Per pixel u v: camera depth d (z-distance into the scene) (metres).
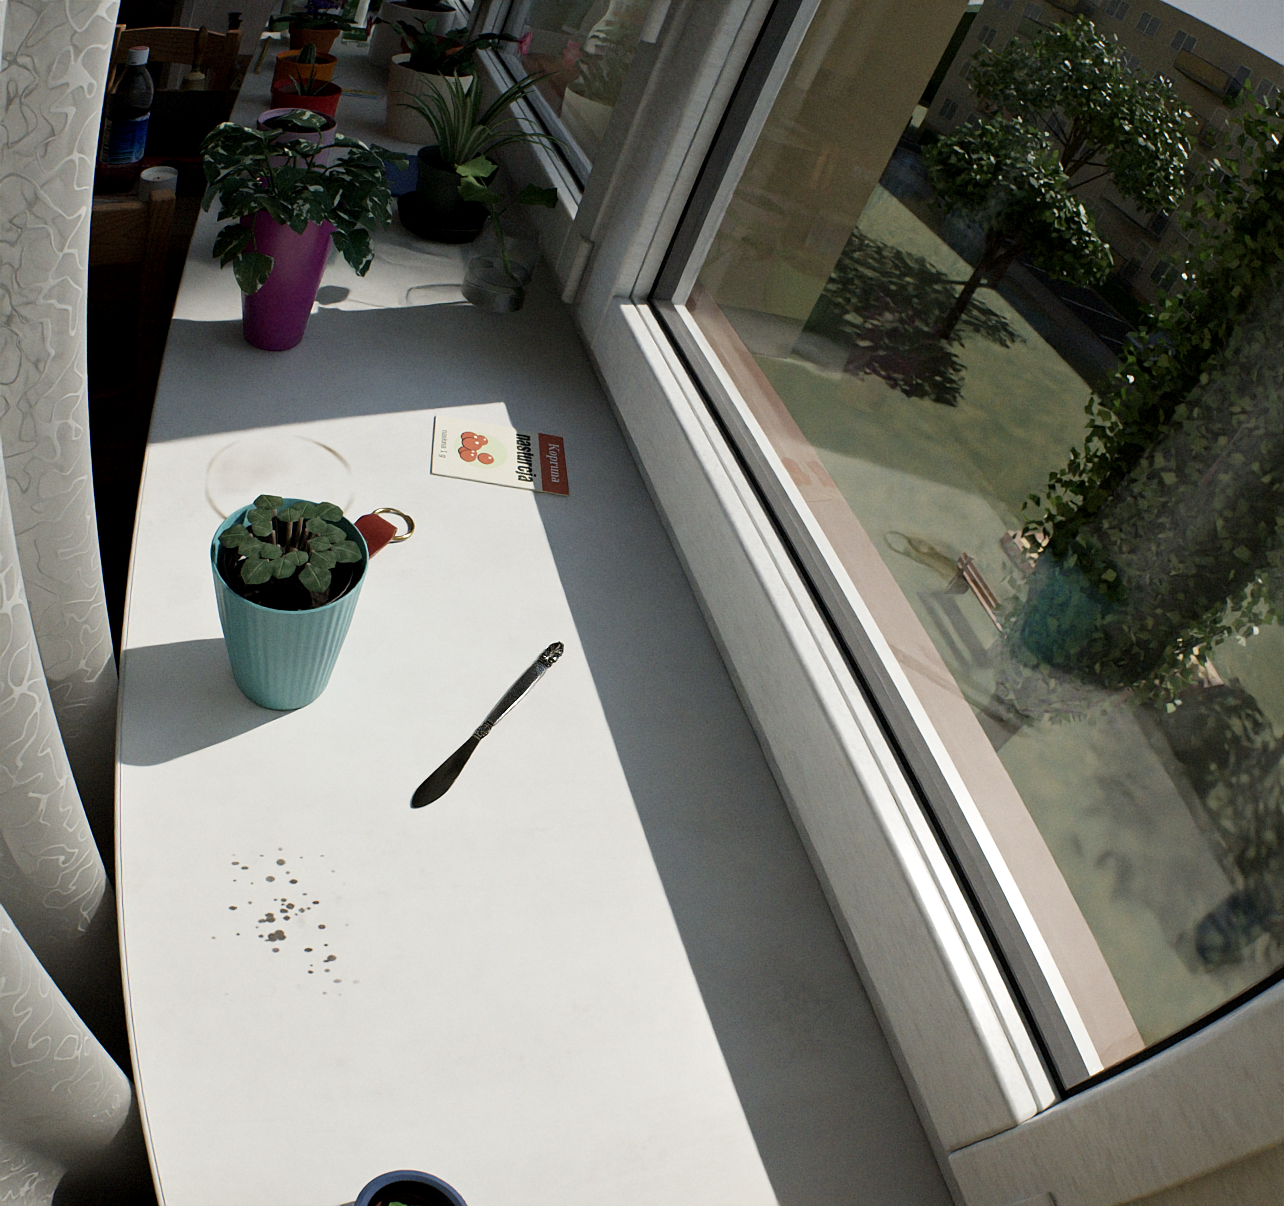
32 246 0.771
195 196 1.059
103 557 1.496
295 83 1.039
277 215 0.581
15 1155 0.271
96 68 0.248
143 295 0.936
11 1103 0.230
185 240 0.974
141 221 0.854
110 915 0.422
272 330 0.725
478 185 0.804
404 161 0.694
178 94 1.210
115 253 0.862
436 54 1.159
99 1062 0.280
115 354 1.201
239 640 0.459
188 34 1.371
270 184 0.670
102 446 1.086
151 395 1.070
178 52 1.393
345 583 0.492
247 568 0.431
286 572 0.438
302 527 0.496
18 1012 0.200
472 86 0.957
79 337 0.312
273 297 0.696
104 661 0.450
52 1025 0.226
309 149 0.687
